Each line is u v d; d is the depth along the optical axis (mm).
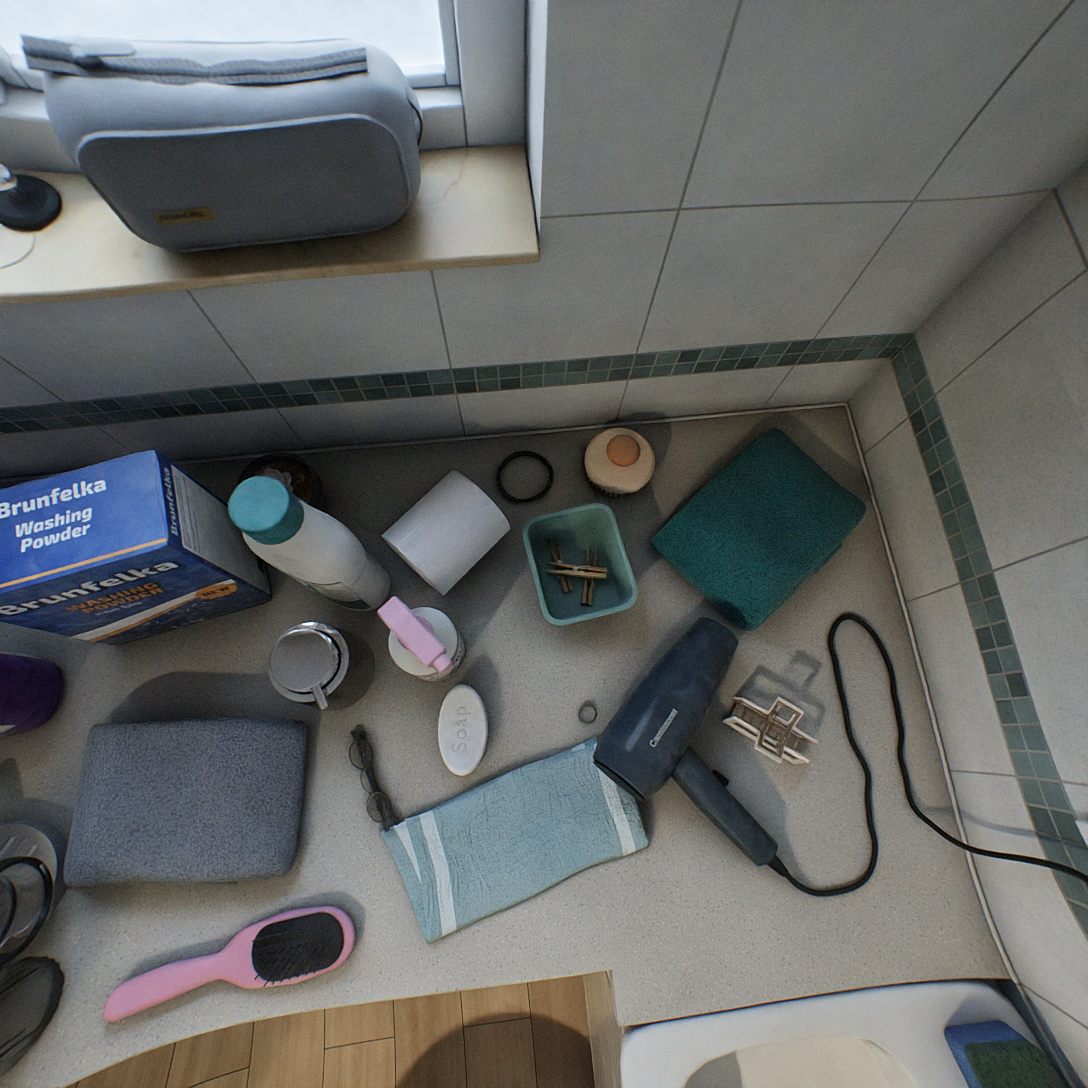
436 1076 1331
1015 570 591
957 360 641
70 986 625
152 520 531
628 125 417
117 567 530
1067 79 432
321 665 608
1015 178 498
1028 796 599
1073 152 487
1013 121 449
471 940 647
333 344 608
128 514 531
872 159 463
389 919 650
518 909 658
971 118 440
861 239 548
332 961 618
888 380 762
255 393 672
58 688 696
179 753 646
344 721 709
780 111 417
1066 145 479
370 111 398
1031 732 587
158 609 650
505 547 778
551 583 762
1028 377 553
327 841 671
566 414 797
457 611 752
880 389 780
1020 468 574
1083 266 496
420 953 641
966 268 601
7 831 660
